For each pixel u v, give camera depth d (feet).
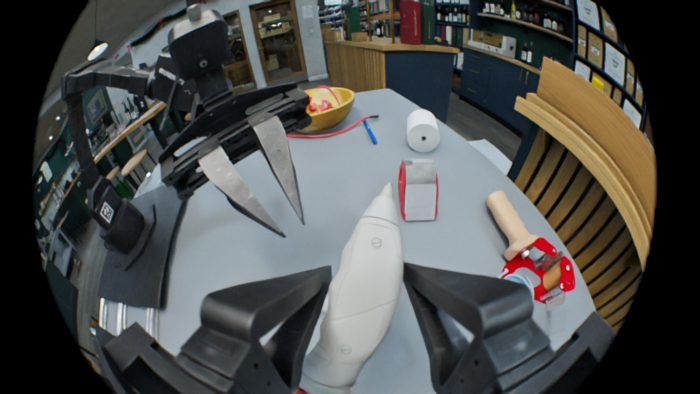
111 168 8.372
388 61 3.695
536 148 1.214
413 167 0.986
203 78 0.399
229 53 0.390
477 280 0.166
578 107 0.635
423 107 4.718
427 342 0.193
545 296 0.466
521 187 1.502
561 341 0.249
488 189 1.085
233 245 0.988
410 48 3.513
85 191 4.414
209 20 0.263
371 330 0.246
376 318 0.255
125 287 0.593
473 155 1.354
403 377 0.462
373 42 4.118
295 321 0.236
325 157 1.503
